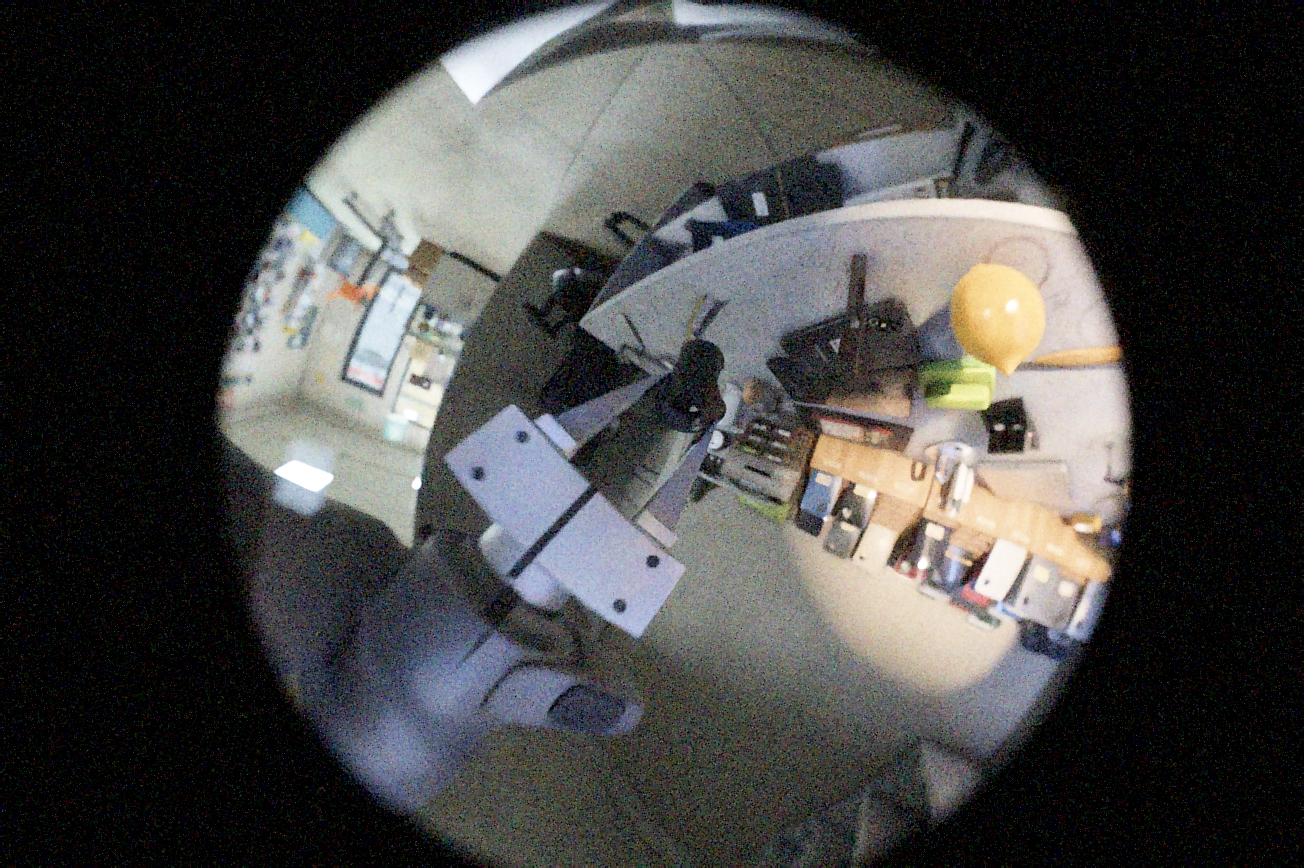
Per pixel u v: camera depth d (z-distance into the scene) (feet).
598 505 0.305
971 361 0.306
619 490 4.344
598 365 3.634
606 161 1.453
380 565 0.184
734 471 1.992
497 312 3.146
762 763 0.998
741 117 0.708
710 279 0.676
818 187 0.605
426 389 8.139
